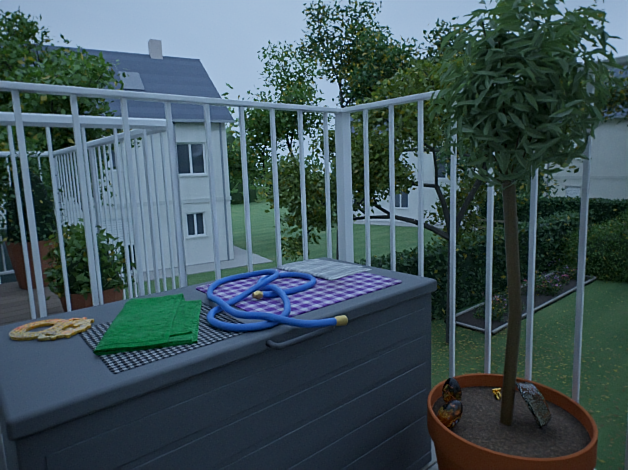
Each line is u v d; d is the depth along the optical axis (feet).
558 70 2.371
